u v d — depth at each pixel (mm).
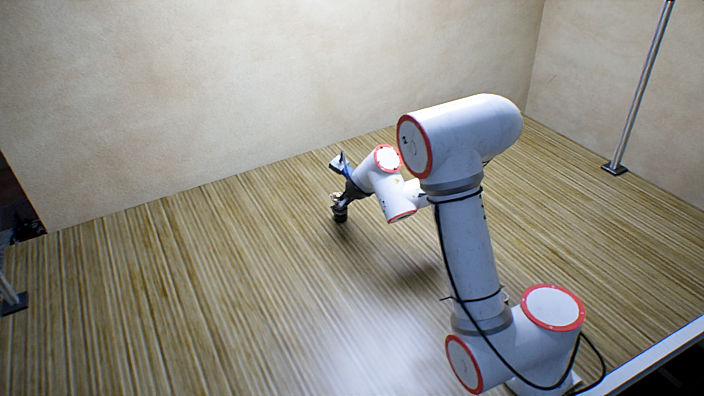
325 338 1175
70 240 1519
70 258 1453
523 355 892
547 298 958
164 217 1586
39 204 1526
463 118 811
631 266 1307
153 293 1322
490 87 2288
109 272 1396
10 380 1129
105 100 1467
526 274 1304
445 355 1120
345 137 2005
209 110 1649
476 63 2163
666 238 1385
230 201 1635
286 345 1165
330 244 1439
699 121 1784
